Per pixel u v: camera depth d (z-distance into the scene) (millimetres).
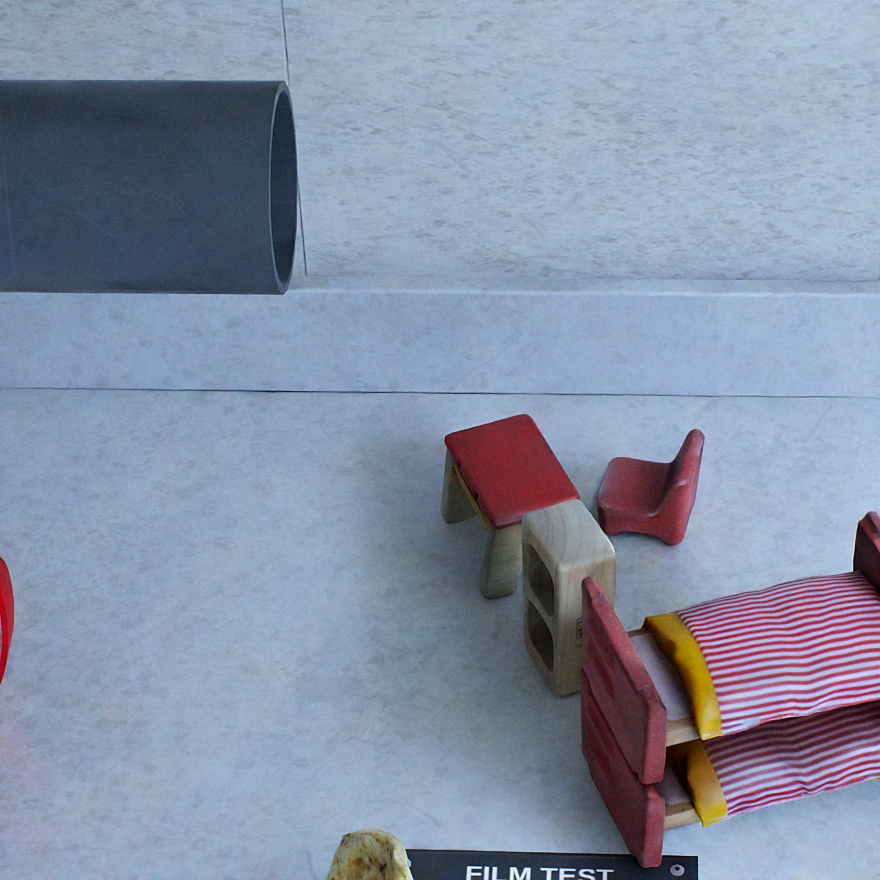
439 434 1166
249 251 761
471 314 1157
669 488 1076
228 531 1119
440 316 1159
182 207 756
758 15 1072
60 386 1199
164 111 762
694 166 1123
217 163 754
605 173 1128
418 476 1144
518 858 968
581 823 982
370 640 1064
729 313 1148
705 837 974
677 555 1097
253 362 1183
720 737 963
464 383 1183
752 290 1142
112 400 1193
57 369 1193
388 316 1160
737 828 977
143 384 1195
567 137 1117
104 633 1072
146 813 994
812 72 1088
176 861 974
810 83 1092
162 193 755
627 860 965
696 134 1112
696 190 1131
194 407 1187
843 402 1173
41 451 1166
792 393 1175
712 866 963
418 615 1074
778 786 959
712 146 1116
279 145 810
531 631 1043
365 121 1118
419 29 1087
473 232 1153
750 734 964
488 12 1079
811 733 968
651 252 1154
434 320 1160
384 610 1077
